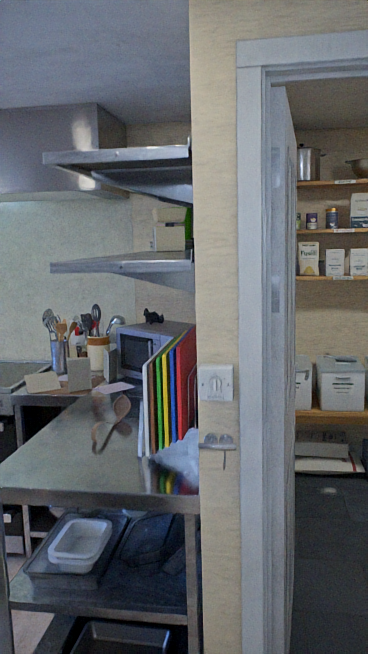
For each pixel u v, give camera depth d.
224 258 1.348
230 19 1.258
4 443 2.663
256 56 1.249
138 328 2.744
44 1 1.399
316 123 3.438
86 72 1.998
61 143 2.491
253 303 1.341
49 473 1.677
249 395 1.380
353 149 3.610
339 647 2.143
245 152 1.287
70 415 2.230
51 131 2.489
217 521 1.464
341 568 2.649
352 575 2.593
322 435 3.767
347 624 2.268
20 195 3.006
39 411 2.923
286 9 1.237
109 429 2.053
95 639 1.961
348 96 2.784
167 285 1.767
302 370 2.330
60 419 2.183
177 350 1.647
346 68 1.261
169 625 1.957
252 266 1.327
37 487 1.583
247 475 1.415
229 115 1.292
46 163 1.420
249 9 1.248
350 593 2.464
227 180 1.317
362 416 3.404
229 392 1.354
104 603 1.640
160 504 1.528
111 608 1.617
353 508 3.226
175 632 1.953
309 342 3.859
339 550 2.799
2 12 1.459
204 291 1.369
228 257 1.346
